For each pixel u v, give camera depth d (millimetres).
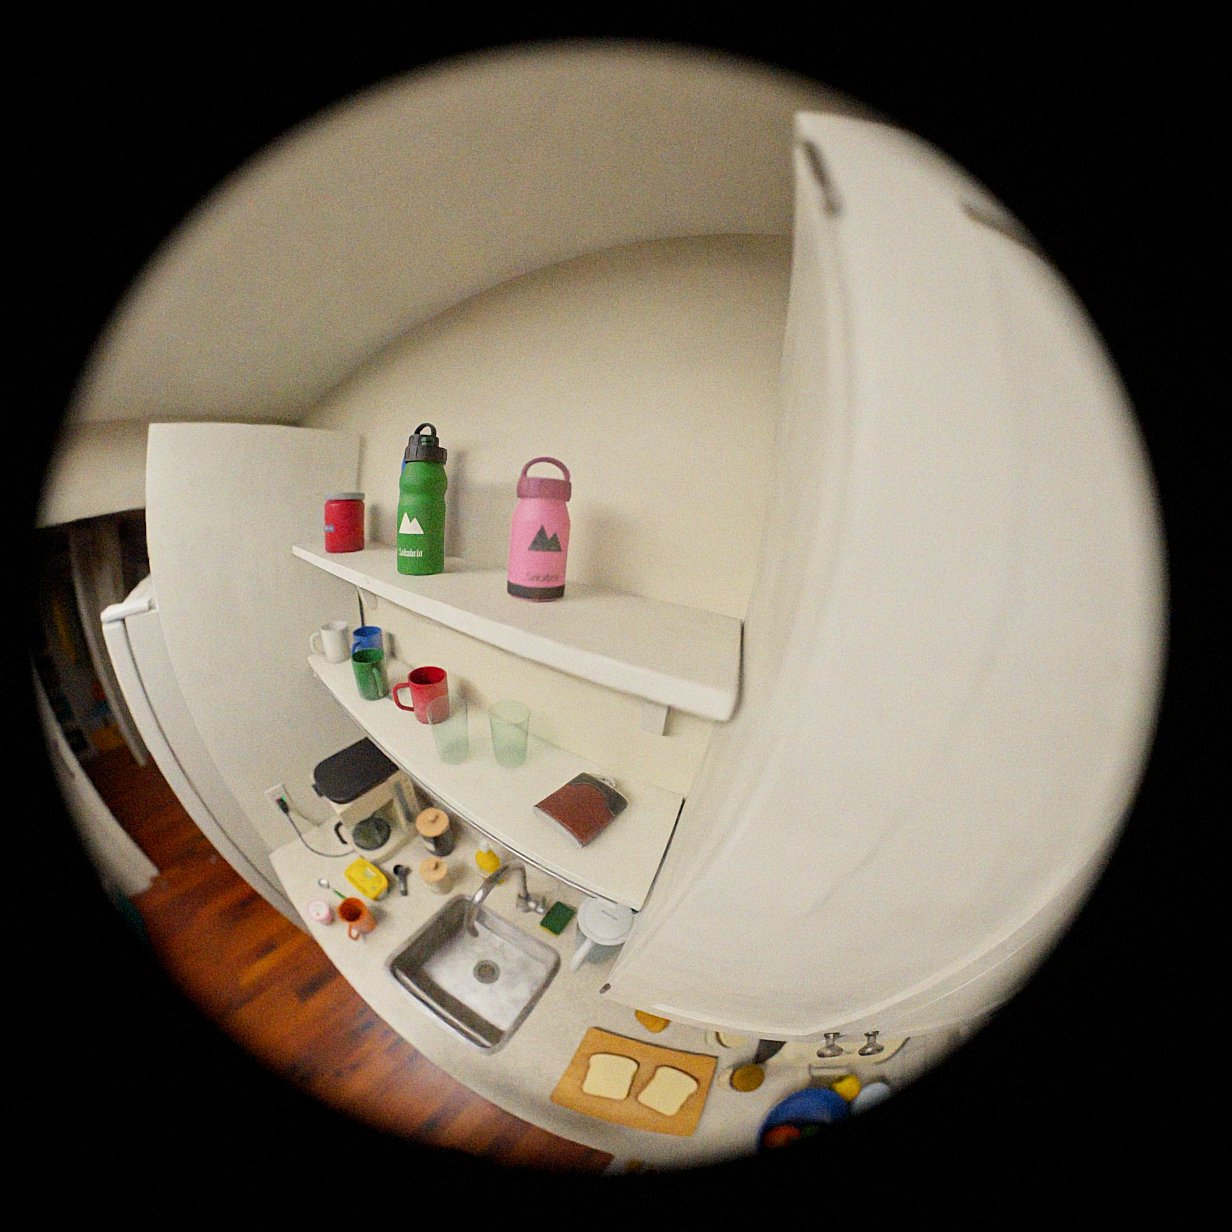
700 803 222
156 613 257
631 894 288
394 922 480
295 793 605
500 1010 384
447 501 561
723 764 177
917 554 53
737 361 304
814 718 73
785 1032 105
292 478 527
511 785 446
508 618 279
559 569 343
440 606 296
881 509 56
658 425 369
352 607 781
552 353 405
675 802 446
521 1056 223
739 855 91
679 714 439
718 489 356
